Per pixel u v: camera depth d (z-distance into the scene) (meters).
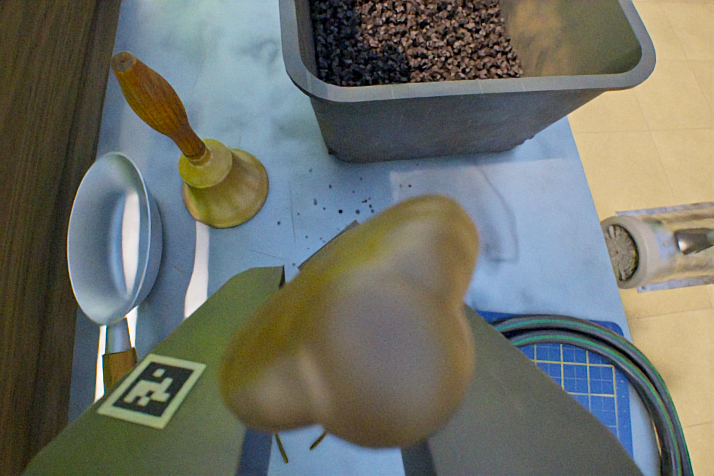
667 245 0.851
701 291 1.160
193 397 0.057
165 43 0.339
